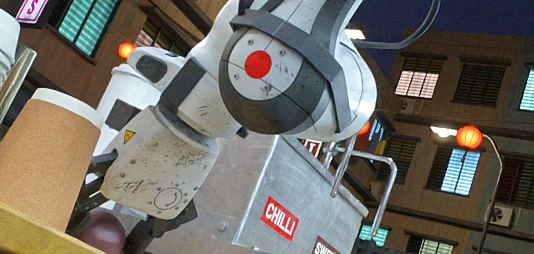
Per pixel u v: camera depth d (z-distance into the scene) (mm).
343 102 613
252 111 580
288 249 1063
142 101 1176
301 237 1090
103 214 778
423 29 617
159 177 734
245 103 578
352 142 1032
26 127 590
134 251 789
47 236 463
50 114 593
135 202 742
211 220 977
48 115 592
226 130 713
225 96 600
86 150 608
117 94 1164
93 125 612
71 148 593
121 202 736
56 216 583
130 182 725
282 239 1045
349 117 645
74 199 606
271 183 1001
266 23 578
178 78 695
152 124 712
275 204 1016
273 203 1011
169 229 800
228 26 688
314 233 1122
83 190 722
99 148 1135
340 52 620
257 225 986
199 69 691
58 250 473
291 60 565
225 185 997
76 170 599
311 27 571
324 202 1135
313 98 570
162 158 723
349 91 624
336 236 1185
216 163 1021
